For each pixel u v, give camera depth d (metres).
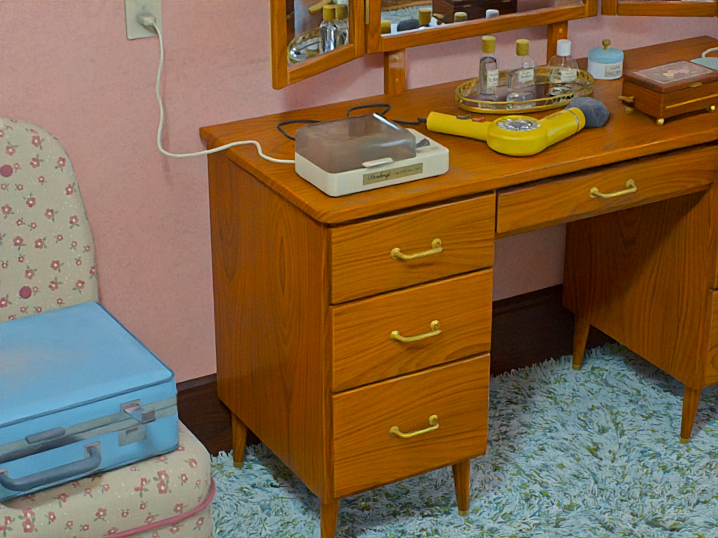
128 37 2.967
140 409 2.491
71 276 2.906
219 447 3.398
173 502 2.559
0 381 2.506
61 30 2.904
